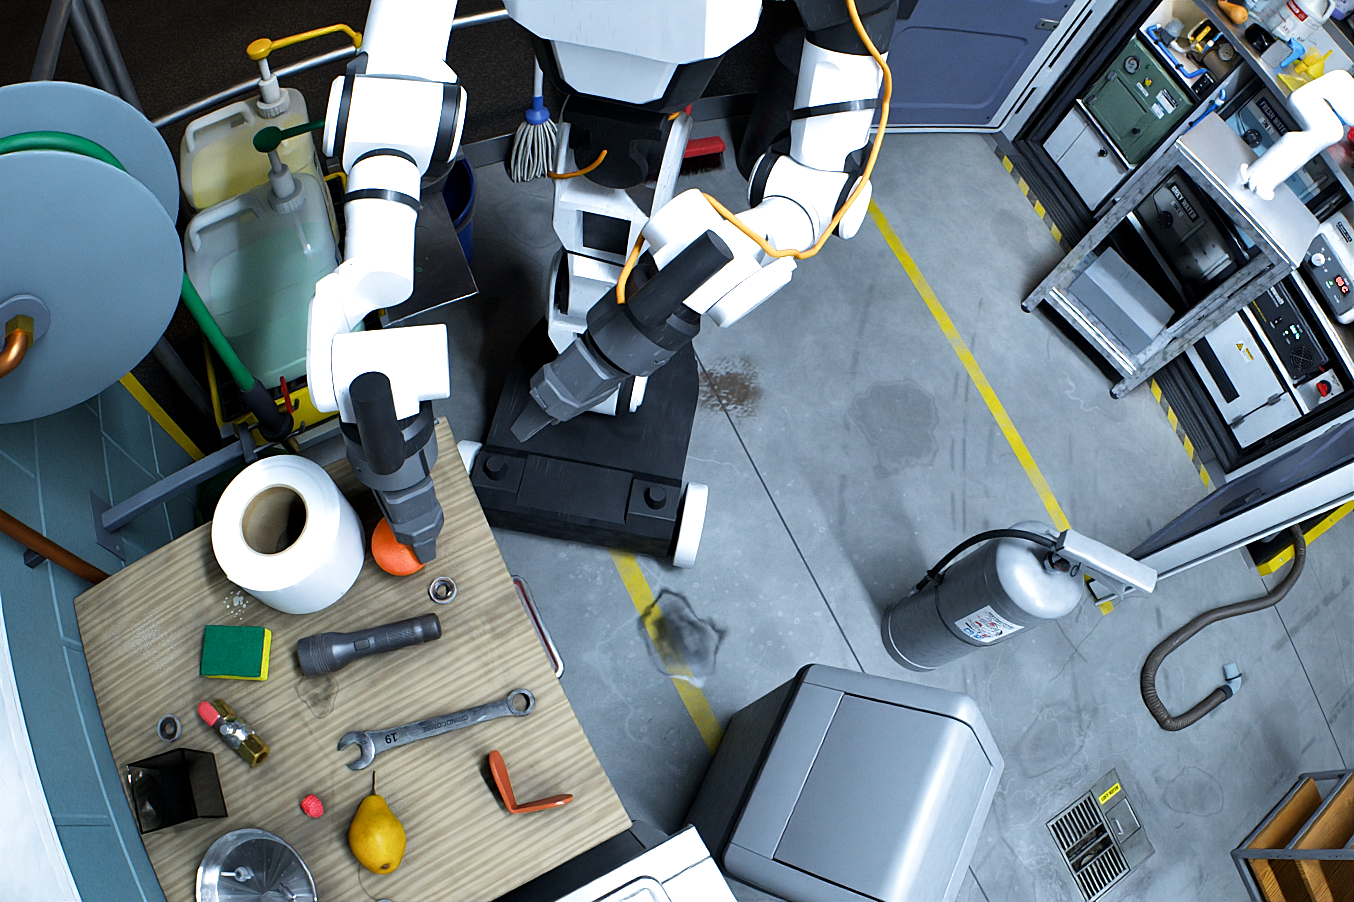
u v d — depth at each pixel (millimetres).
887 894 902
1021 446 2221
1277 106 1887
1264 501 1567
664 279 562
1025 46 2079
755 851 1007
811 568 1880
